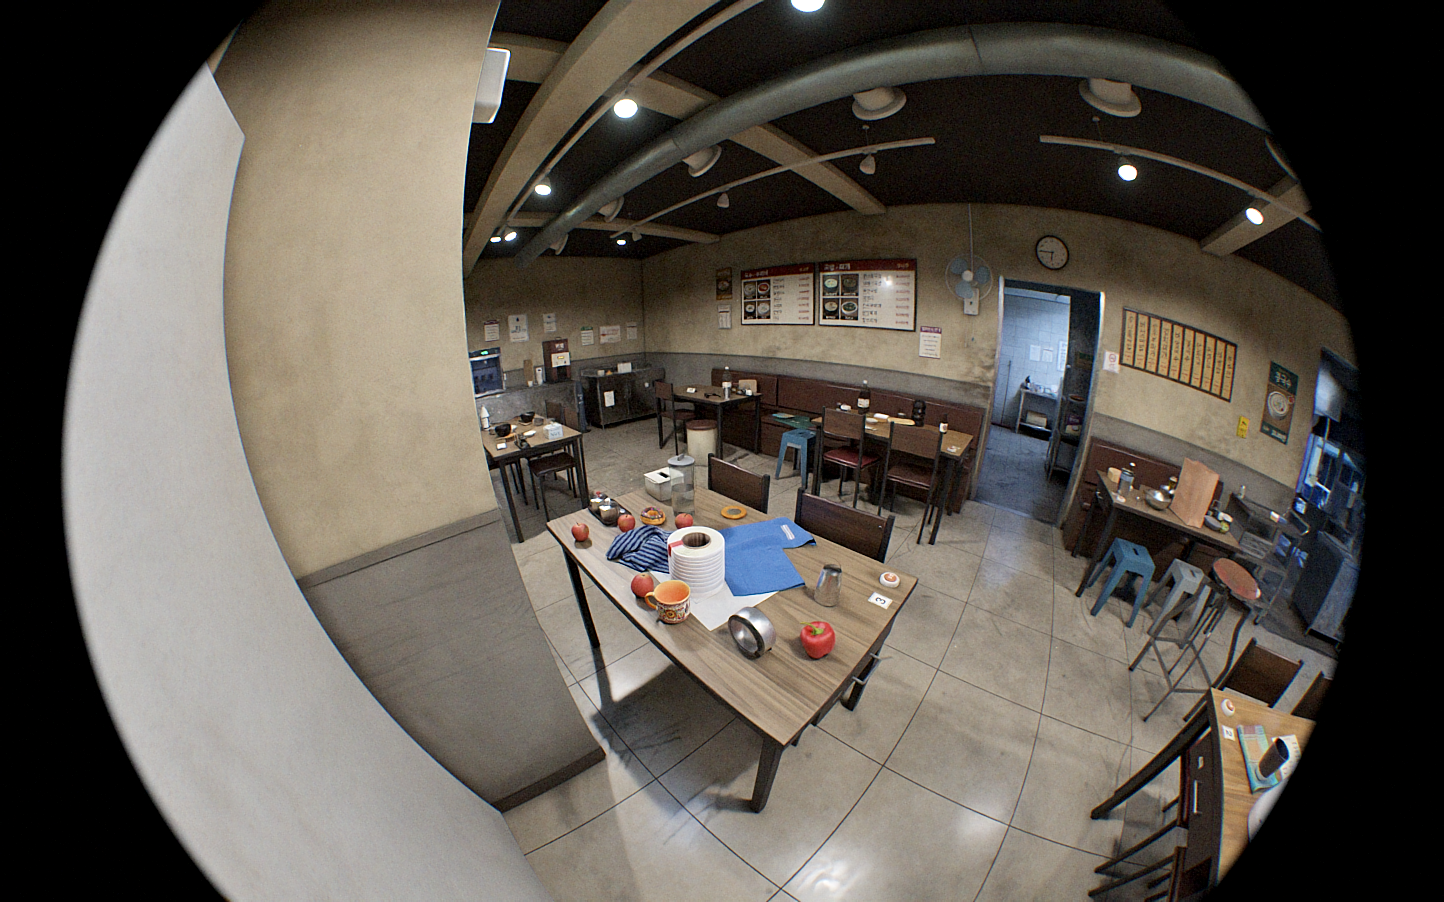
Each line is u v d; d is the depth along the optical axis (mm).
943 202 2255
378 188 313
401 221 371
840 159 1884
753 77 1056
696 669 740
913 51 549
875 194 2429
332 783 170
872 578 1012
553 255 4457
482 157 1437
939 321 2733
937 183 1925
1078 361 2704
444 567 592
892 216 2668
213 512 149
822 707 633
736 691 681
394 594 516
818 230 3274
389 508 495
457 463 580
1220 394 846
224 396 187
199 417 129
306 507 368
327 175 228
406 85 236
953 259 2269
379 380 438
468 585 636
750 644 793
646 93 1099
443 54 241
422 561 555
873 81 754
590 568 1095
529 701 796
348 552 440
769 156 1841
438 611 591
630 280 5517
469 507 615
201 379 128
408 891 130
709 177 2357
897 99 838
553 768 900
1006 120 879
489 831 533
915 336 2951
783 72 899
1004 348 5359
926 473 2420
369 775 265
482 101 408
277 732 129
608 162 1935
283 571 301
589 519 1396
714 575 958
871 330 3260
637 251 4915
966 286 2281
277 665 195
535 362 4850
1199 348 937
